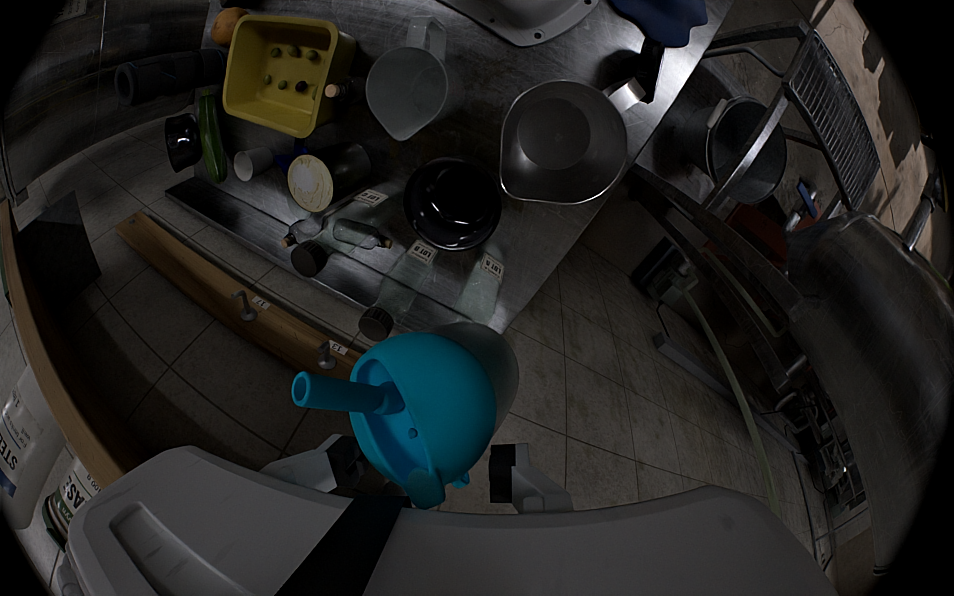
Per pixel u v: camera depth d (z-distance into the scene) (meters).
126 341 0.227
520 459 0.091
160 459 0.062
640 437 0.541
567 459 0.432
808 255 0.209
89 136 0.196
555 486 0.073
